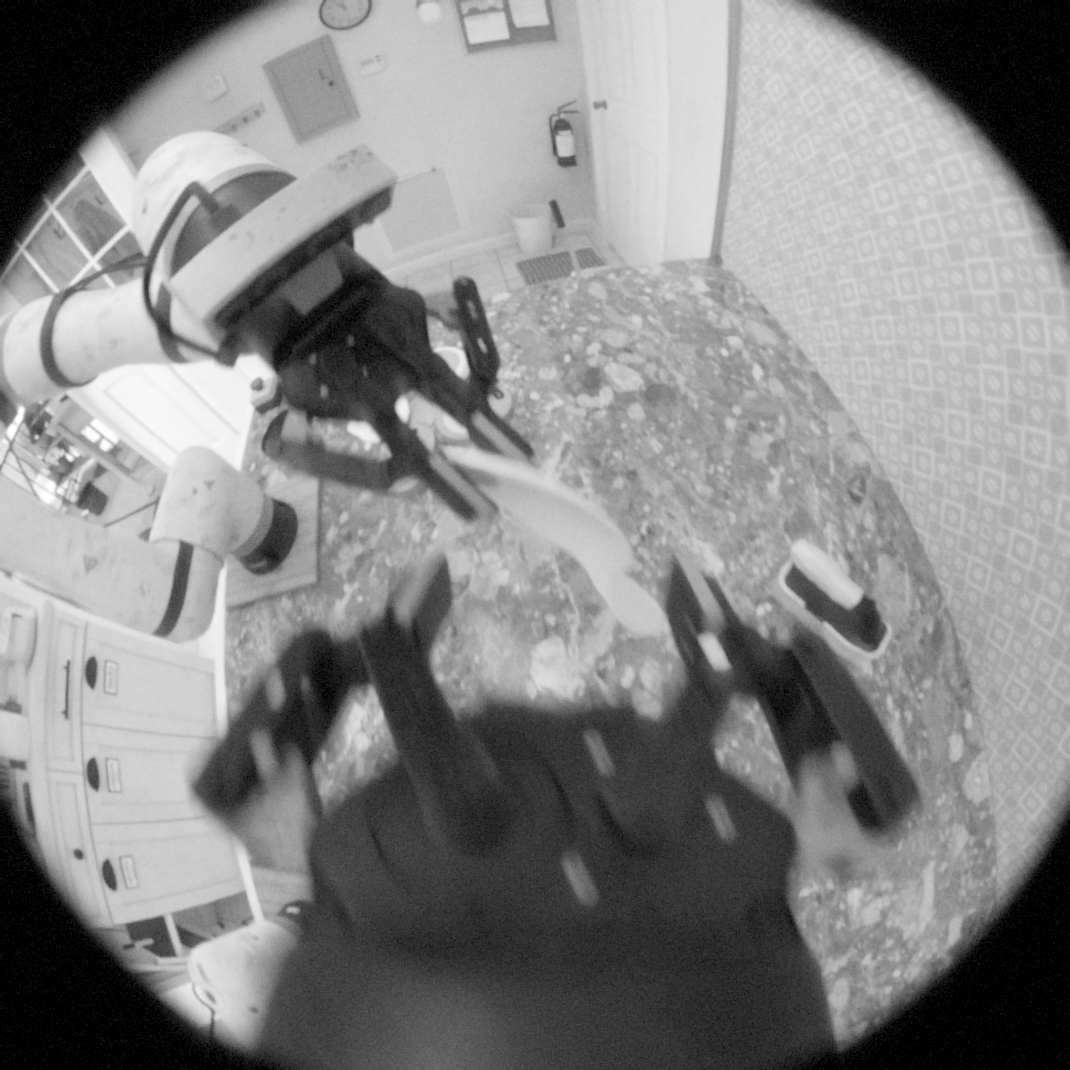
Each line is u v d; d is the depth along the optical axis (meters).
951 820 0.340
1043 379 0.221
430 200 1.908
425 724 0.066
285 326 0.147
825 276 0.567
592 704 0.079
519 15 0.942
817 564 0.453
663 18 0.557
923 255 0.335
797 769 0.075
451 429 0.729
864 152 0.321
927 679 0.451
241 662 0.627
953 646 0.458
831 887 0.358
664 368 0.754
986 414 0.336
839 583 0.442
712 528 0.612
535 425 0.735
